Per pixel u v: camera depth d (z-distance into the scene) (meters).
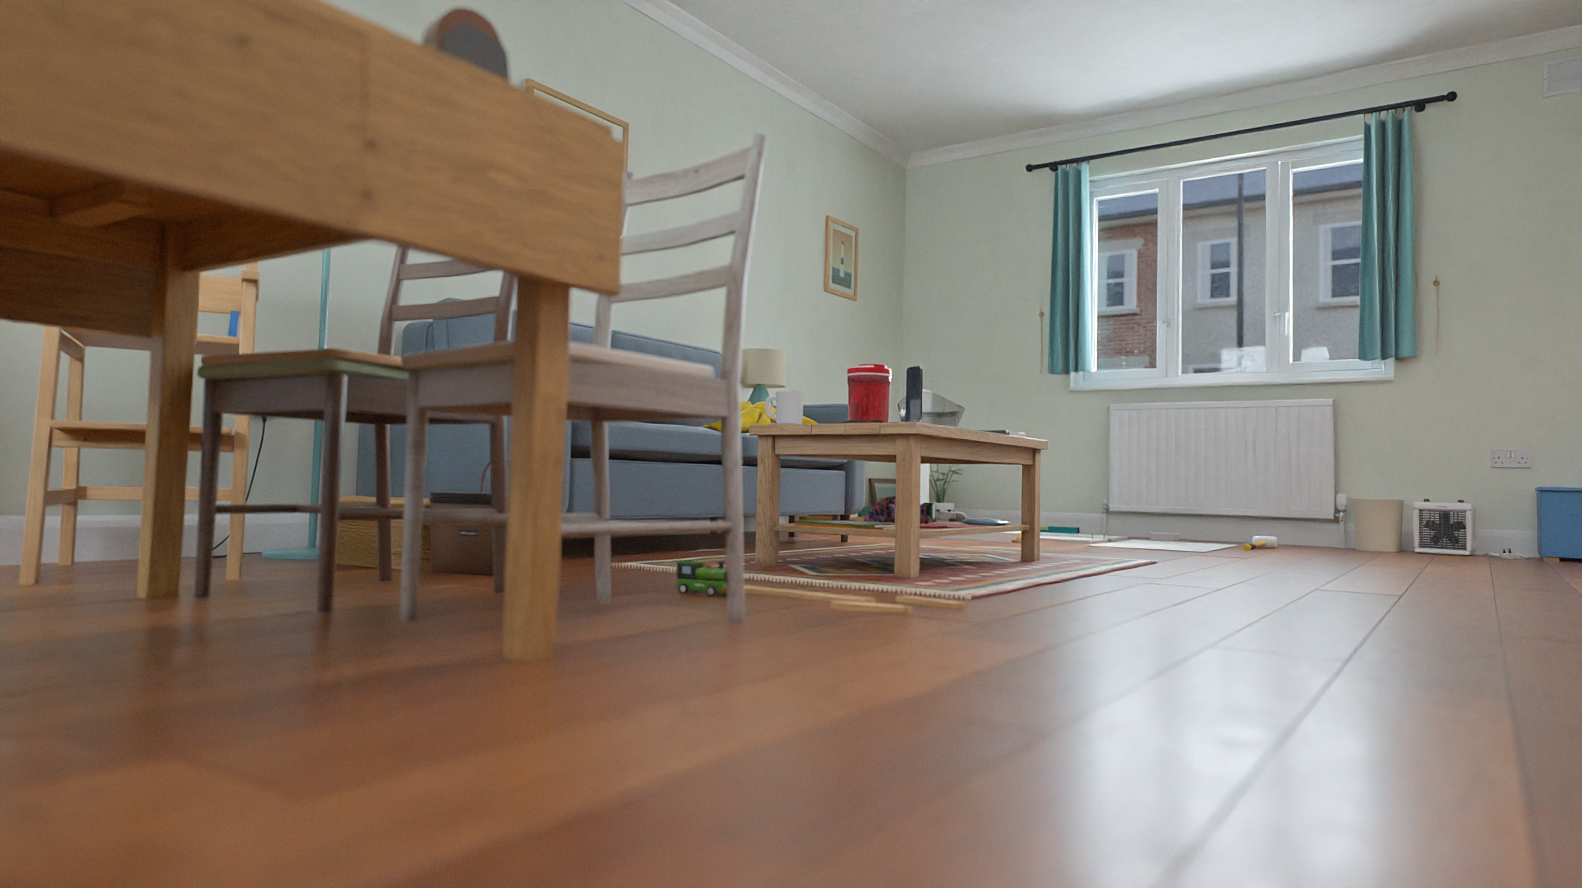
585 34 4.207
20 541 2.557
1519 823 0.785
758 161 1.819
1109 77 5.254
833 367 5.813
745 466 3.678
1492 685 1.367
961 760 0.911
